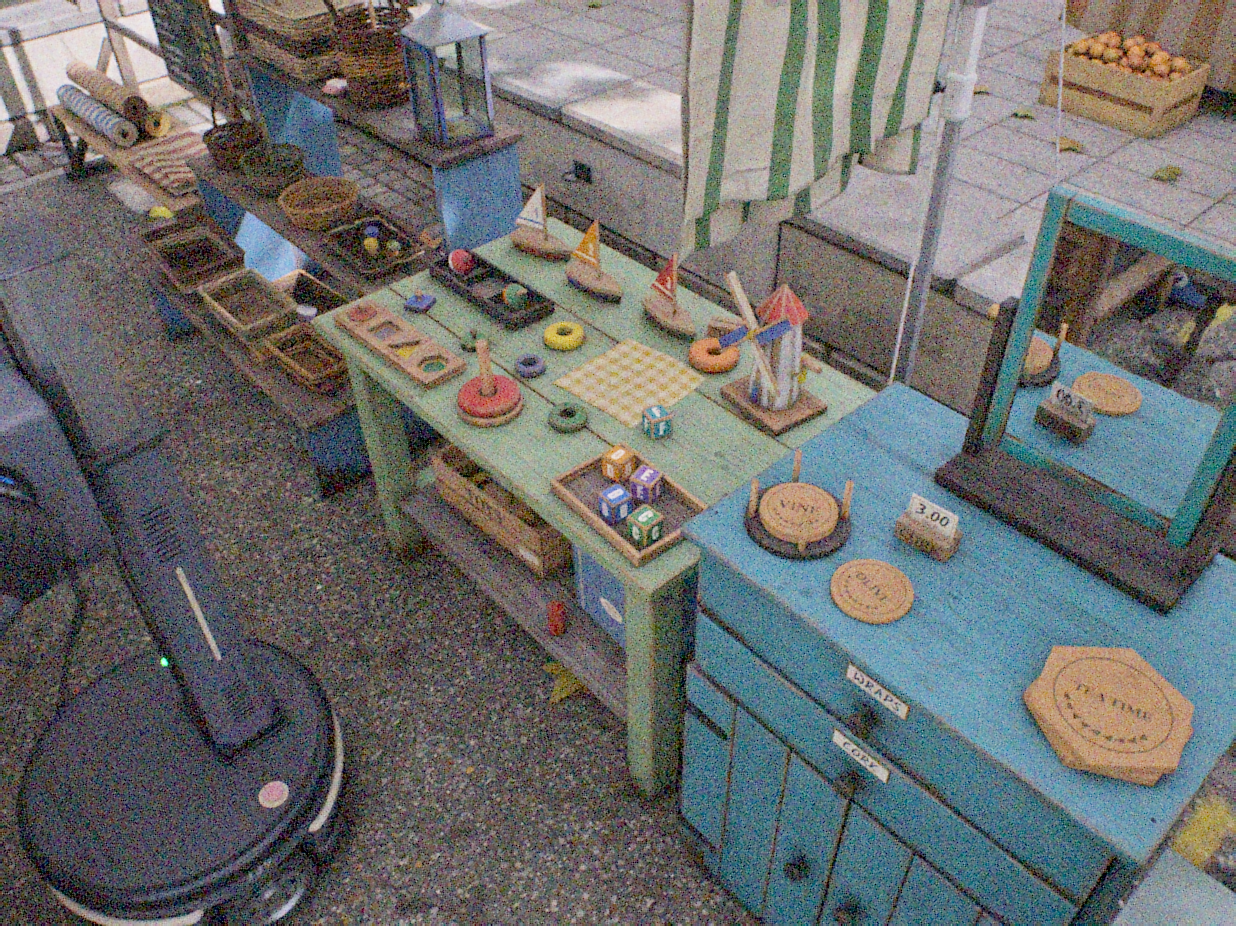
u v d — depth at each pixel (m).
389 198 3.852
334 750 1.779
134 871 1.519
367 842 1.832
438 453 2.167
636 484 1.530
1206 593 1.144
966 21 1.689
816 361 1.835
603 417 1.720
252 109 3.079
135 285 3.386
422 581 2.327
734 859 1.618
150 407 2.857
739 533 1.234
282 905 1.701
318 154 3.147
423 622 2.233
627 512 1.512
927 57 1.561
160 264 2.848
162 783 1.636
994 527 1.233
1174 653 1.079
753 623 1.240
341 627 2.225
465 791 1.911
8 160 4.234
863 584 1.157
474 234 2.456
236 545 2.426
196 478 2.617
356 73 2.436
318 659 2.158
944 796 1.101
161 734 1.710
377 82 2.448
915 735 1.090
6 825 1.860
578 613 1.987
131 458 1.282
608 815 1.868
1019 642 1.097
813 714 1.231
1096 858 0.956
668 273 1.873
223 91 3.143
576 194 3.381
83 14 4.220
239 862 1.534
